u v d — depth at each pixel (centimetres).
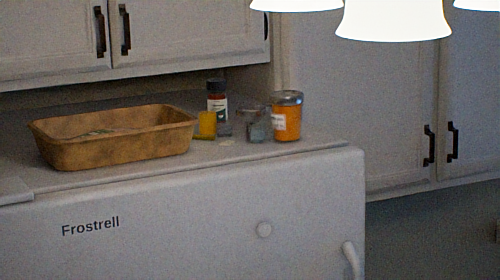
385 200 299.9
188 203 183.3
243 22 230.9
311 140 204.7
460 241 316.4
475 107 266.3
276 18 236.0
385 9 112.0
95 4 213.9
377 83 250.9
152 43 222.1
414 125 258.8
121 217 178.0
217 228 187.1
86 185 181.3
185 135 194.7
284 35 236.3
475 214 316.6
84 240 175.9
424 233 309.3
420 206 306.2
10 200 168.6
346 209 199.0
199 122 211.7
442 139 263.5
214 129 211.7
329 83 244.7
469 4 136.4
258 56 236.2
